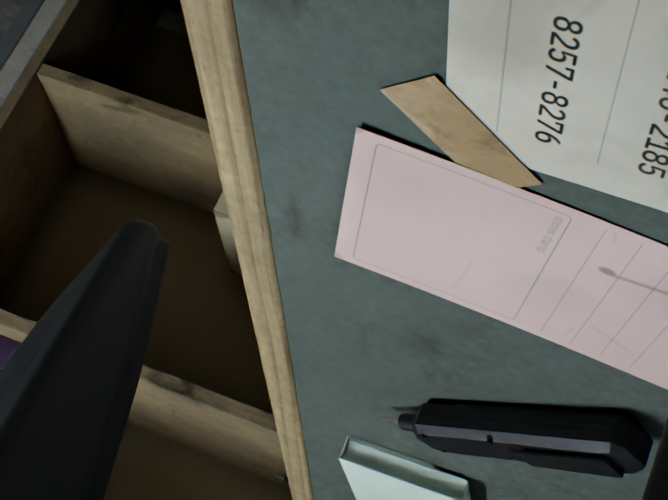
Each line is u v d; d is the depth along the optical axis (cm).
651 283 41.1
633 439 50.8
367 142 40.1
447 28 33.4
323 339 58.6
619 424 50.8
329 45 36.4
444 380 56.9
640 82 32.1
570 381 51.2
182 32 222.0
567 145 36.0
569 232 40.3
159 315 195.8
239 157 45.1
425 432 58.8
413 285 48.7
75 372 6.8
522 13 31.5
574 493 63.8
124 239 7.9
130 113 183.9
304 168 44.0
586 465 52.1
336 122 40.2
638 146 34.6
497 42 33.0
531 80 33.9
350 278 50.9
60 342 7.0
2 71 218.9
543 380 52.3
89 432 6.6
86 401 6.8
